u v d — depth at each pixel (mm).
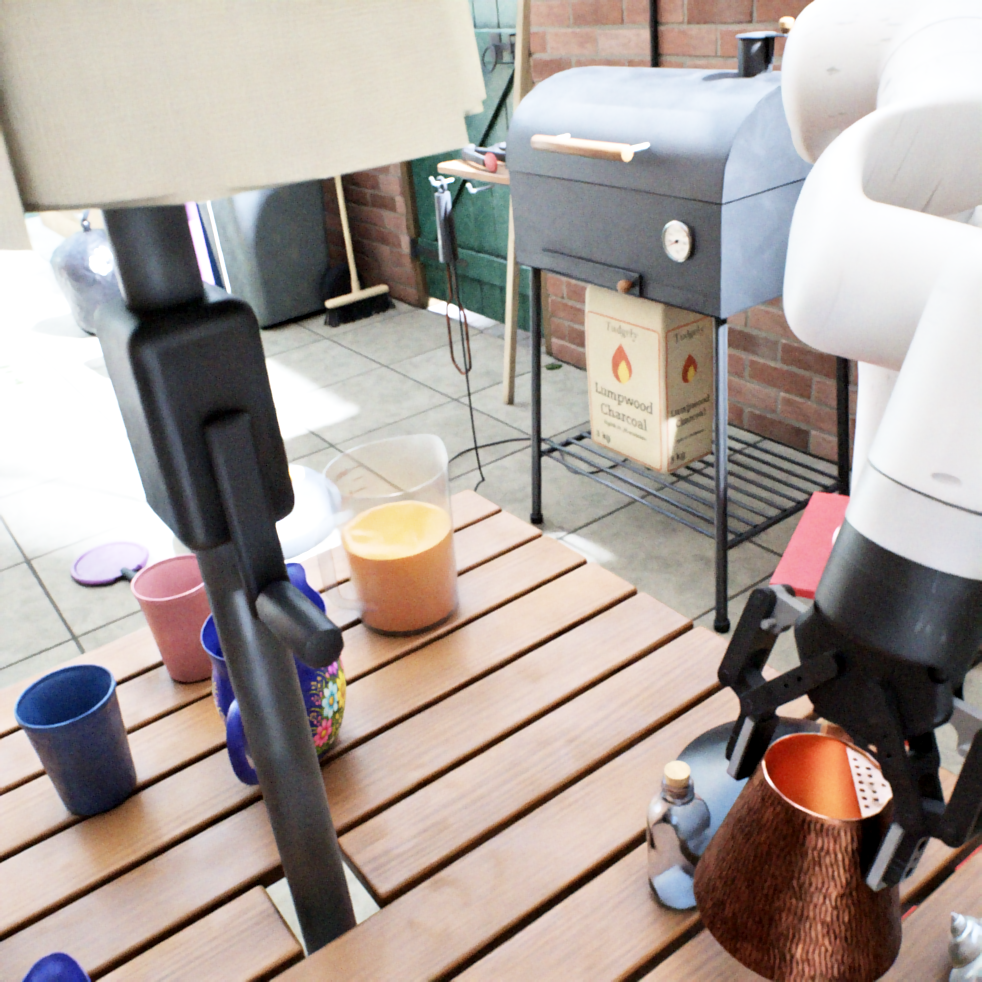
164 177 312
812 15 646
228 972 624
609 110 1872
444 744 784
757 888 502
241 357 470
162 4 296
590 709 802
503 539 1047
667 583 2228
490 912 643
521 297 3581
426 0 359
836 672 473
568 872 664
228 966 628
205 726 833
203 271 2299
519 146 2055
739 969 590
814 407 2618
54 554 2639
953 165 563
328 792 752
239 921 657
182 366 455
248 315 468
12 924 675
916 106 531
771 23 2323
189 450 470
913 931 600
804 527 1195
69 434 3357
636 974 601
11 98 296
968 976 548
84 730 716
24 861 723
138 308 465
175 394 457
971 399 402
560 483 2692
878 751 462
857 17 633
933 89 547
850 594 447
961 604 426
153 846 723
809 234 486
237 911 664
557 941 619
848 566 449
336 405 3333
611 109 1869
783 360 2646
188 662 873
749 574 2226
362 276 4204
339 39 329
